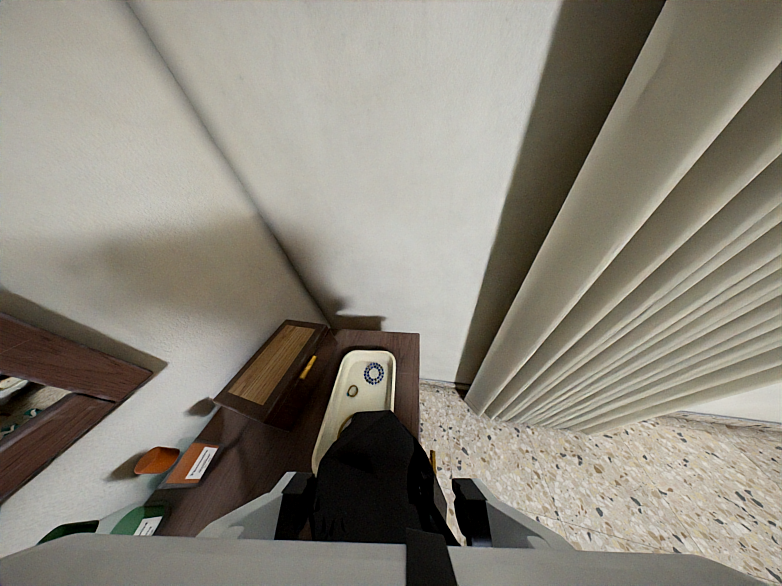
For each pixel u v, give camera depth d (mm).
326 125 318
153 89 287
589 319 341
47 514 202
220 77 301
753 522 566
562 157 288
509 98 257
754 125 164
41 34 203
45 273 203
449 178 338
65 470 213
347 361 381
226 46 275
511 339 480
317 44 256
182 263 319
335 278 593
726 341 319
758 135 164
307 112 311
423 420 940
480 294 521
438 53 242
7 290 184
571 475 706
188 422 324
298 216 457
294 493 71
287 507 69
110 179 246
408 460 89
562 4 202
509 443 811
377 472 86
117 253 251
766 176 185
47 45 206
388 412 116
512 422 868
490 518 67
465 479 82
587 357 423
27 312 194
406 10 224
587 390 527
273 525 65
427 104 276
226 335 389
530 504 669
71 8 220
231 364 398
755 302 264
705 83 157
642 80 177
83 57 228
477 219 379
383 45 246
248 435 311
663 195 201
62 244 213
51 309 206
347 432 106
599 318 329
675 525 585
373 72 264
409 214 399
